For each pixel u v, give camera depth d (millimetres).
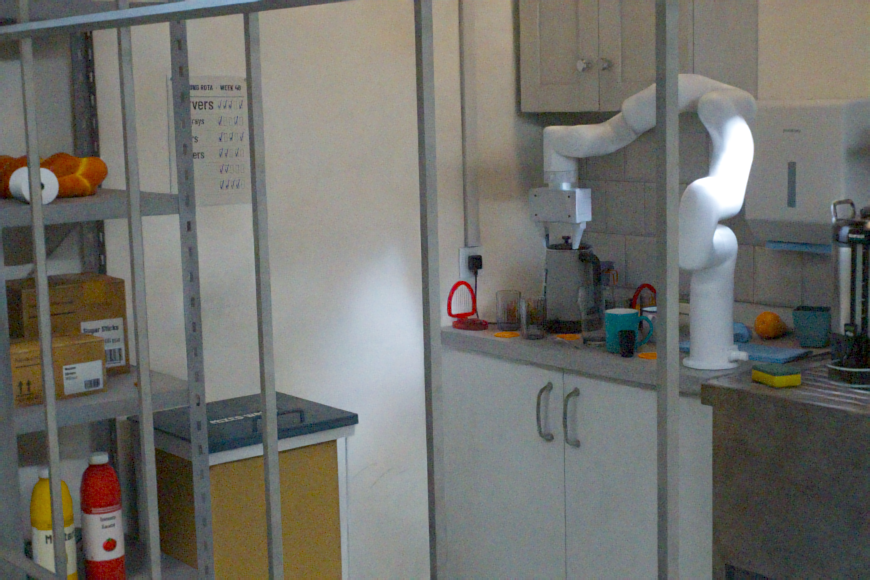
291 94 3373
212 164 3253
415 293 3672
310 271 3457
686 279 3726
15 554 562
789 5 3382
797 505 2757
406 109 3596
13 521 582
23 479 3037
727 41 3393
